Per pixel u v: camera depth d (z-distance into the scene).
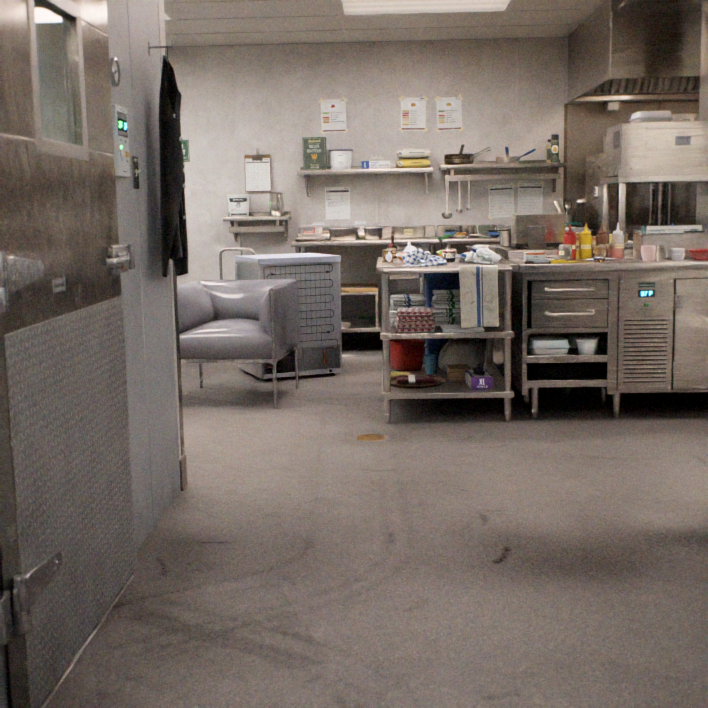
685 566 3.269
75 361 2.694
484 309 5.279
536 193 8.706
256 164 8.718
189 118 8.710
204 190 8.795
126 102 3.464
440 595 3.066
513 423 5.448
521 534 3.617
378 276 8.853
